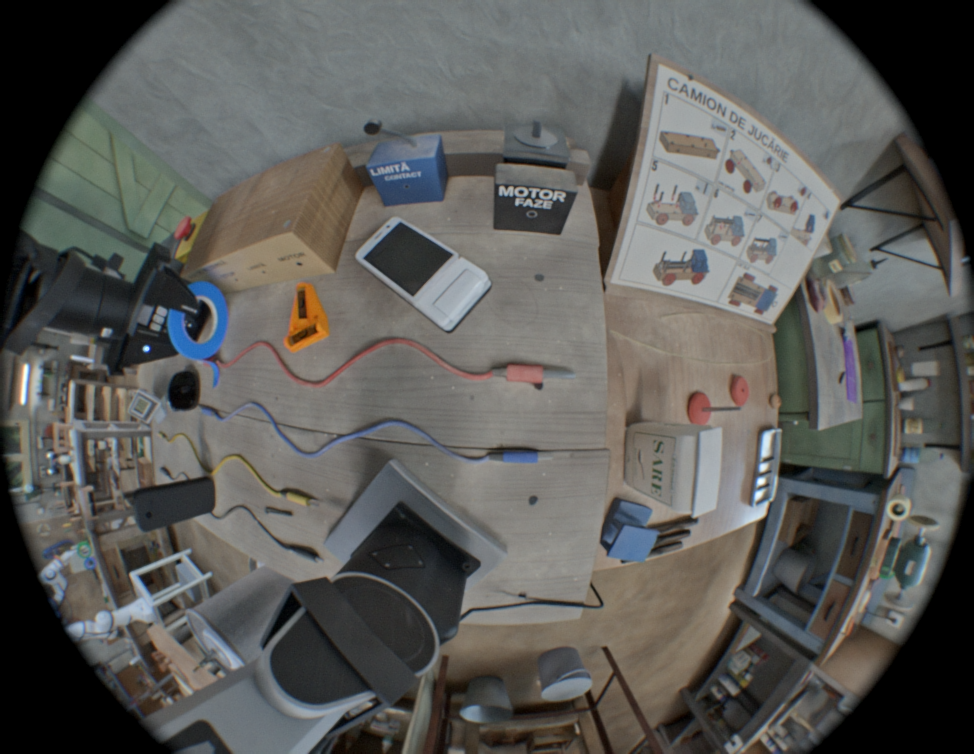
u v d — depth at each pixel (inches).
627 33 3.42
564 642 36.28
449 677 34.52
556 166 6.99
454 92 8.39
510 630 37.06
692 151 6.33
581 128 10.32
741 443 12.42
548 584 8.06
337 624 2.32
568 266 9.48
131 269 13.06
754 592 28.45
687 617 35.63
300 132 8.74
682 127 5.60
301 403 8.86
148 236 14.64
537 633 36.85
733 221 8.27
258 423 8.74
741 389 12.31
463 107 9.51
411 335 9.16
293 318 9.02
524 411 8.86
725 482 12.13
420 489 7.97
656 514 12.03
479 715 25.11
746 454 12.31
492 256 9.51
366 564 5.02
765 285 10.50
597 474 8.59
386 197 9.15
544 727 23.71
